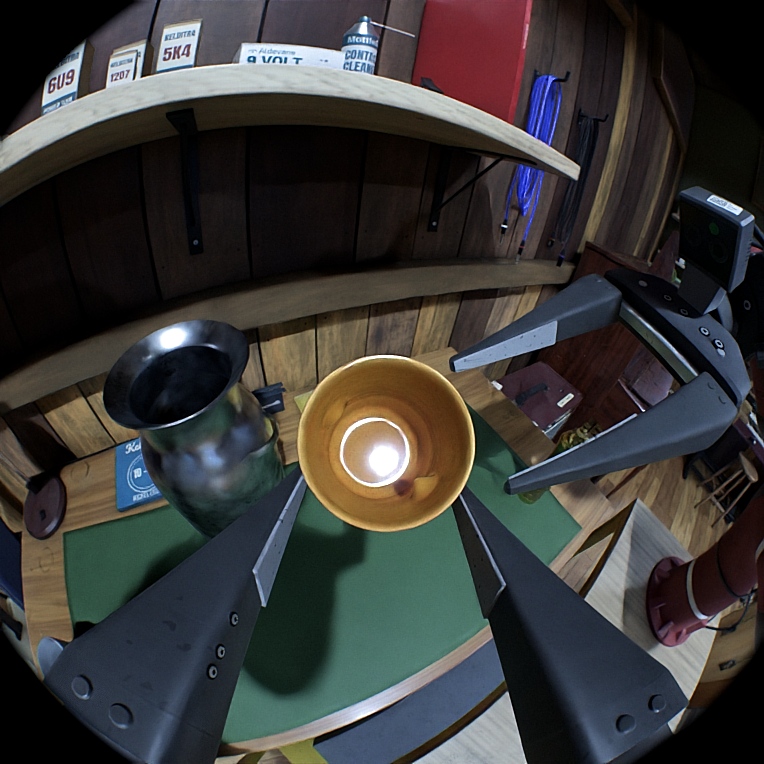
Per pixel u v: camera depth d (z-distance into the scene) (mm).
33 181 107
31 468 329
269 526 76
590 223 927
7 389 213
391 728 457
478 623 326
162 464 219
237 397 262
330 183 434
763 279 64
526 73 388
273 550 72
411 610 340
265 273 484
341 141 388
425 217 578
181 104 116
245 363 235
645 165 871
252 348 565
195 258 392
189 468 224
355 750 382
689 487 1485
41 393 275
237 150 316
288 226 450
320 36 227
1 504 261
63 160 111
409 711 509
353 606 337
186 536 360
